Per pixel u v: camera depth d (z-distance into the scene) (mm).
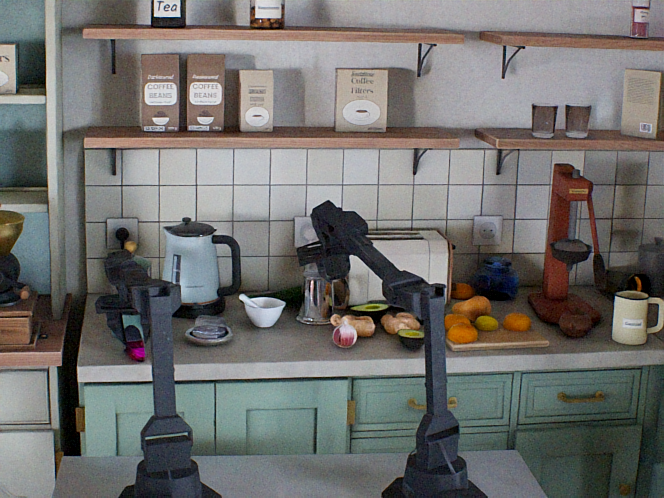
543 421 2883
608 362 2823
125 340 2706
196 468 2326
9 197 2943
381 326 2976
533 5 3215
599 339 2912
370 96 3086
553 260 3150
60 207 2964
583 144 3095
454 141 3038
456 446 2393
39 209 2877
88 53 3059
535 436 2863
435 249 3096
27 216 3105
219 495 2374
